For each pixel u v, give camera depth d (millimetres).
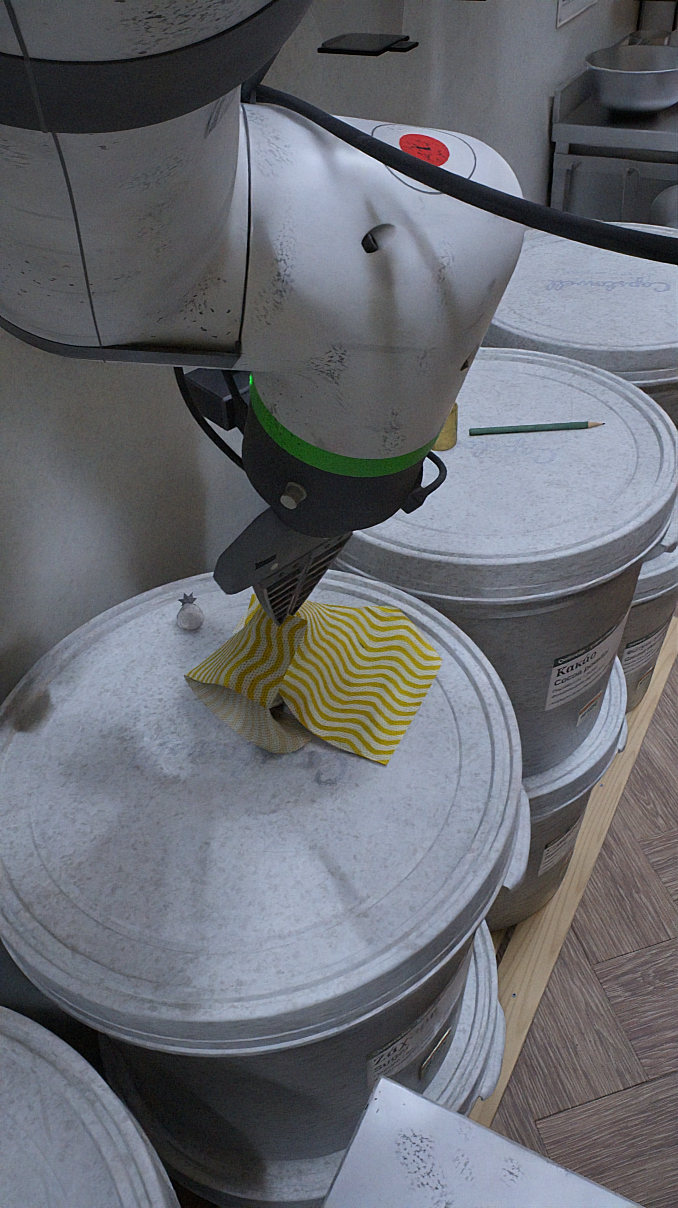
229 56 149
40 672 765
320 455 437
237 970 566
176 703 733
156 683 751
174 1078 688
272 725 679
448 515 893
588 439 977
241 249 334
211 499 969
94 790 674
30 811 666
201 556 984
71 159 190
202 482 945
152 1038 567
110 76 139
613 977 1346
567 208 1643
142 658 773
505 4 1250
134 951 579
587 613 928
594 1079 1244
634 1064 1255
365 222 342
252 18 141
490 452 970
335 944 574
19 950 578
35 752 705
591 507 889
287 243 337
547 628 918
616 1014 1307
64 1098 513
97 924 595
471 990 931
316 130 345
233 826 644
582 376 1073
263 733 684
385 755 678
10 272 269
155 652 777
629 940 1386
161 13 122
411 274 352
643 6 1793
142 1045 575
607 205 1605
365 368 384
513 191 364
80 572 817
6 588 743
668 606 1495
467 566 831
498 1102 1203
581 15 1521
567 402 1035
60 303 286
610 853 1497
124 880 617
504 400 1046
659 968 1351
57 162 192
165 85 147
